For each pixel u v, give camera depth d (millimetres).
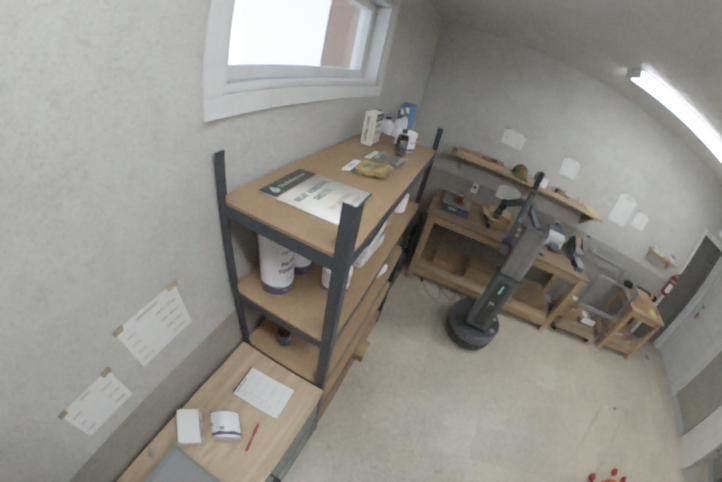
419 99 2562
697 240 1661
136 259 510
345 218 550
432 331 2479
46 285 270
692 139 1116
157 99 420
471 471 1377
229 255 818
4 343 140
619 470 1073
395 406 1803
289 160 1004
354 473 1327
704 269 1732
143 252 527
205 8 397
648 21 422
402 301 2741
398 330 2427
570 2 731
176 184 566
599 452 1328
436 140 1525
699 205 1523
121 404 493
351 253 614
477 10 1506
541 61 1968
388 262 1812
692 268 1875
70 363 327
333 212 747
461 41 2214
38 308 248
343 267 619
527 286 2898
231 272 865
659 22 364
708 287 1649
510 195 2768
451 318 2404
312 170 966
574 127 2117
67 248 317
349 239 572
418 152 1429
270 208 714
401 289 2883
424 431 1650
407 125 2090
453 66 2382
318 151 1183
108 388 446
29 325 220
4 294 160
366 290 1076
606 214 2310
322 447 1450
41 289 257
